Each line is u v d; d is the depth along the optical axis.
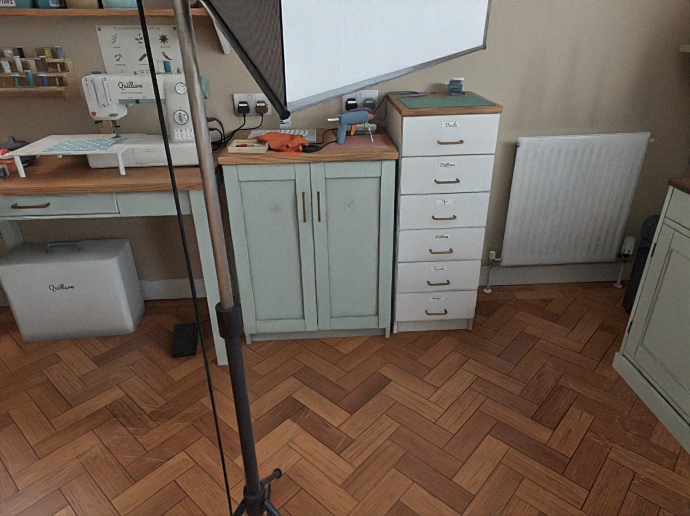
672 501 1.331
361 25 0.309
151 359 1.915
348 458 1.466
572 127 2.066
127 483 1.408
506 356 1.889
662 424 1.573
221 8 0.274
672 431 1.529
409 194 1.752
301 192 1.683
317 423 1.594
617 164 2.080
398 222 1.804
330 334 2.012
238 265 1.799
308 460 1.462
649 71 1.980
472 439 1.524
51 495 1.381
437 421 1.593
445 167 1.703
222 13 0.275
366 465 1.442
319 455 1.478
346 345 1.969
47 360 1.926
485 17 0.655
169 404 1.688
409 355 1.904
